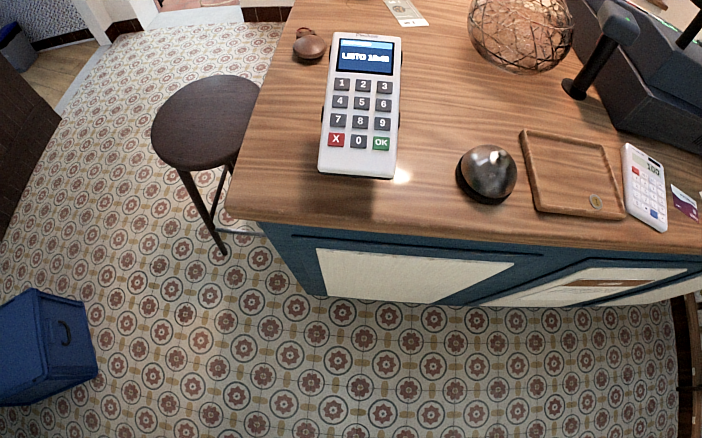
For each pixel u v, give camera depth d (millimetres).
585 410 992
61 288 1207
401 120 427
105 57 2003
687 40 274
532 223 358
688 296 1052
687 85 327
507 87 469
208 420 1009
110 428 952
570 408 1004
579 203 366
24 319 840
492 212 365
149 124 1651
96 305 1184
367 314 1208
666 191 386
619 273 526
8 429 851
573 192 373
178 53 1956
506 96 459
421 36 524
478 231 357
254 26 2077
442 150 405
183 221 1378
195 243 1331
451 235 377
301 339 1162
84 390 1011
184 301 1215
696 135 384
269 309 1212
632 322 1149
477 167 347
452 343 1154
